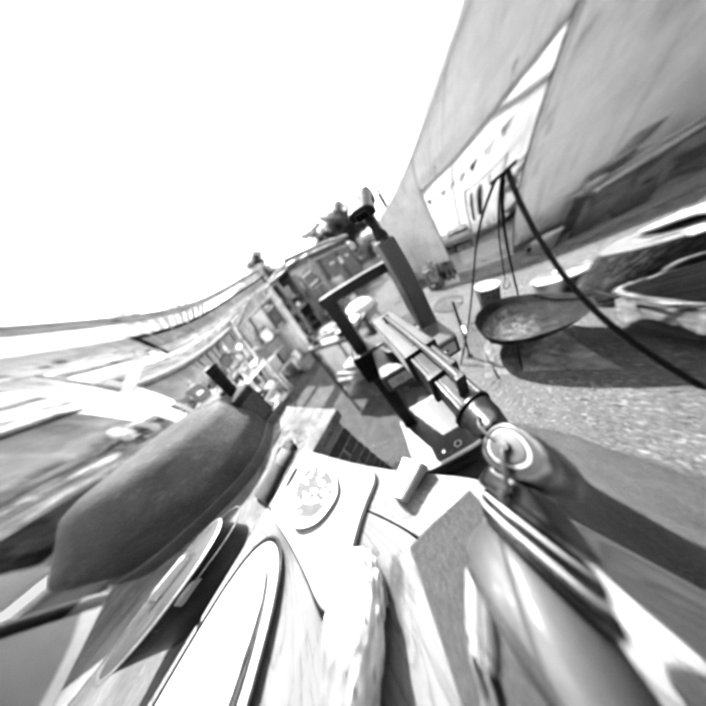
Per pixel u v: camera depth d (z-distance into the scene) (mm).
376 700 236
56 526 3129
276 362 3296
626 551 246
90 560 669
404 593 280
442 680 247
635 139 2261
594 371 1073
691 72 2233
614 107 2305
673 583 237
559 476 180
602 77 2260
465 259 4179
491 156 4682
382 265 818
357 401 2243
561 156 2438
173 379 3755
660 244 1165
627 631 229
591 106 2312
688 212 1184
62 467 3107
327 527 377
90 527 678
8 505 3008
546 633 165
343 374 2361
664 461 810
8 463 3026
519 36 2254
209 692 345
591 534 254
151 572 742
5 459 3021
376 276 840
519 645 169
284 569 388
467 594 211
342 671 226
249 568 425
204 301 2251
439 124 2527
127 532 667
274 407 1203
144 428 3422
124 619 673
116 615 705
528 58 2228
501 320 1567
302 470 557
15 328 1594
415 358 476
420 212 3156
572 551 170
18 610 2044
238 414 928
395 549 307
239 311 4143
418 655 258
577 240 2295
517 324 1433
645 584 237
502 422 240
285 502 490
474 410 275
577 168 2457
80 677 637
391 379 753
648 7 2156
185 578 492
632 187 2196
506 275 2537
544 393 1075
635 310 1132
